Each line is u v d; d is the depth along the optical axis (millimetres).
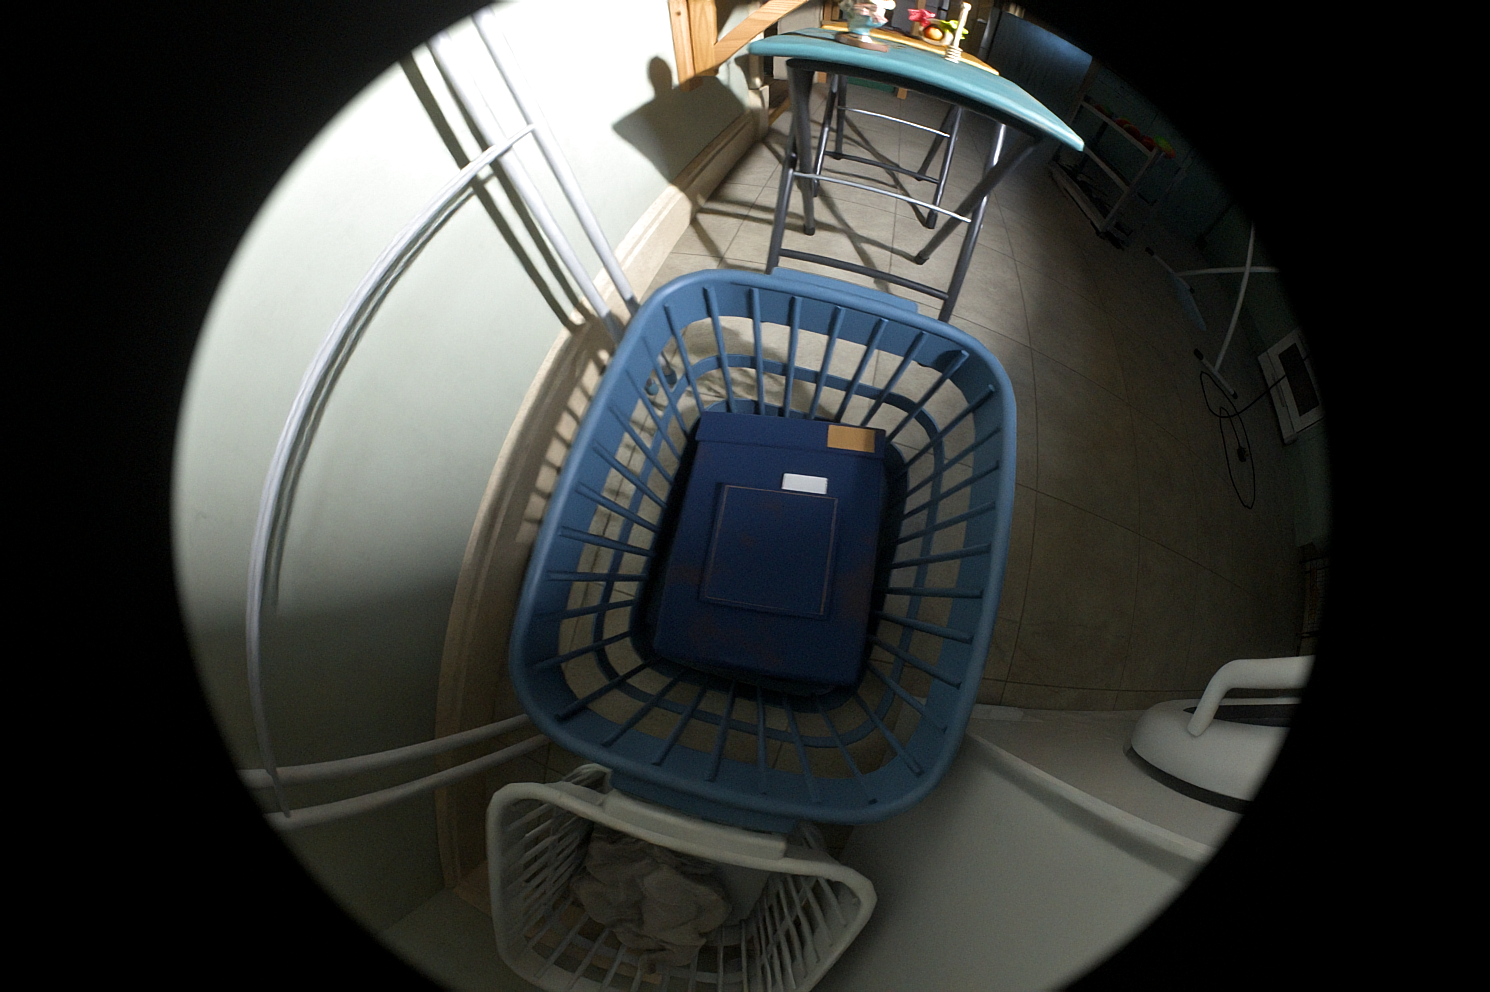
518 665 237
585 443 276
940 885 185
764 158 720
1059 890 86
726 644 360
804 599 357
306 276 93
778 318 347
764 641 357
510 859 212
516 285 329
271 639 114
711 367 427
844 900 218
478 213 225
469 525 380
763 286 311
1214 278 855
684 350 372
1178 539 490
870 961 171
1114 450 533
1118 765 156
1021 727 300
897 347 336
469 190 197
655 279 609
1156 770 139
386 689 253
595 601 488
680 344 362
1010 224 679
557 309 418
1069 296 622
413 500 284
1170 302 673
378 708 237
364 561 229
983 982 63
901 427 435
